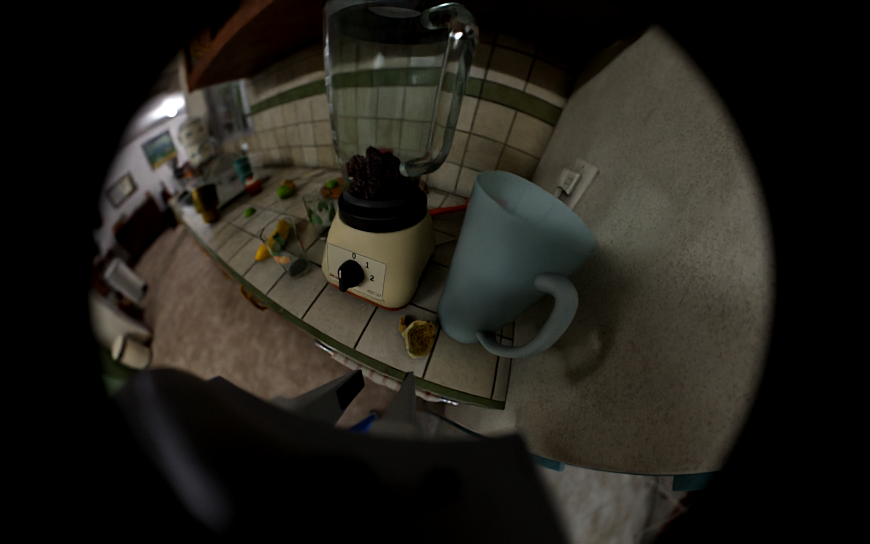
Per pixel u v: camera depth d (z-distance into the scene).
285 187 0.404
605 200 0.136
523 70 0.211
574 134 0.208
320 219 0.293
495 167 0.454
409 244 0.216
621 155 0.102
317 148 0.533
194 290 0.849
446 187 0.561
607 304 0.115
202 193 0.230
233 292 1.002
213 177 0.335
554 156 0.295
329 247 0.213
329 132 0.471
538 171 0.390
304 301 0.254
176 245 1.014
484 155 0.436
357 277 0.208
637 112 0.060
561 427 0.105
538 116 0.293
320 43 0.181
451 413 0.421
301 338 0.979
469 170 0.489
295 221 0.370
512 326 0.296
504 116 0.328
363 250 0.205
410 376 0.102
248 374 0.718
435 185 0.567
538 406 0.151
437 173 0.529
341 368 0.937
